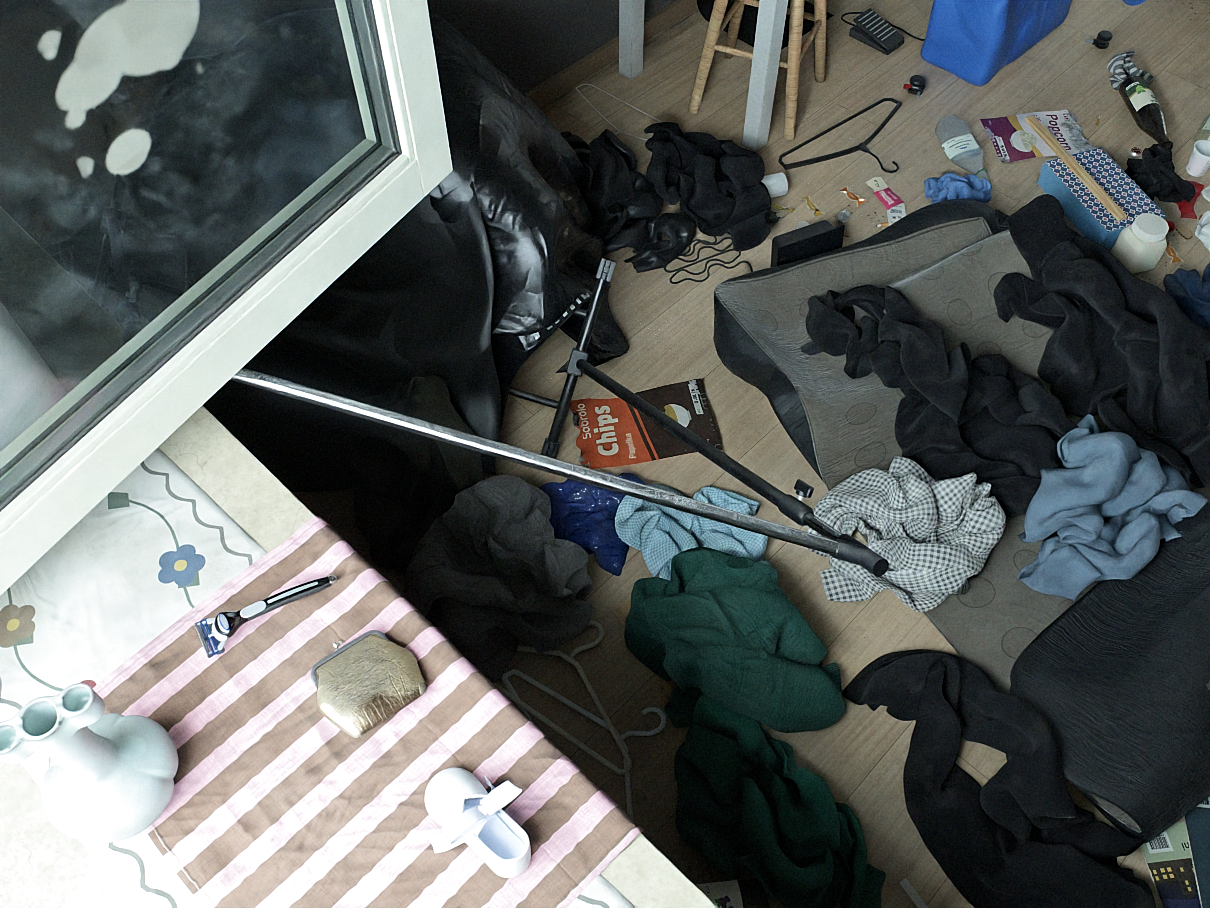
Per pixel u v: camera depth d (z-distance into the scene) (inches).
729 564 72.93
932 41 112.76
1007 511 80.32
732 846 66.41
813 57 115.64
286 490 45.72
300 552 43.89
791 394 85.48
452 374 78.91
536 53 106.25
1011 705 67.72
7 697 40.28
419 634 41.64
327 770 38.60
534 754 38.84
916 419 83.97
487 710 39.79
